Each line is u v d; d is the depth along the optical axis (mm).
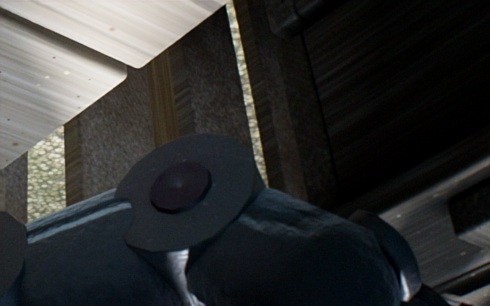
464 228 329
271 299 65
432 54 380
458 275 430
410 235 375
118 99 584
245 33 772
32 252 80
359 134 404
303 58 459
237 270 68
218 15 736
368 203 362
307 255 65
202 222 73
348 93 420
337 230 66
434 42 381
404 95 387
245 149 78
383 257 64
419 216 357
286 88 462
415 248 390
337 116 421
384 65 405
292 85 459
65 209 86
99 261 77
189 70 659
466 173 324
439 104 366
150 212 78
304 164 429
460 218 333
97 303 76
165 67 808
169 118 773
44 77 283
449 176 329
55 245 79
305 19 483
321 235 66
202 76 667
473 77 354
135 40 267
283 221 69
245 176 75
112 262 76
